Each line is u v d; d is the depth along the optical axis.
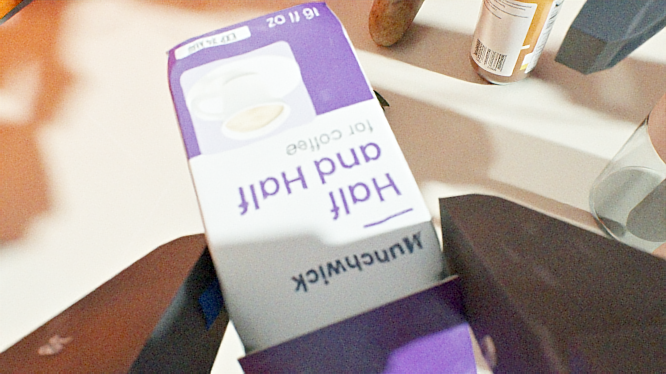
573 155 0.395
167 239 0.377
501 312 0.079
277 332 0.102
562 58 0.129
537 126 0.414
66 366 0.074
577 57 0.123
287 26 0.133
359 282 0.105
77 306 0.094
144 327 0.082
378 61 0.470
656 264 0.076
